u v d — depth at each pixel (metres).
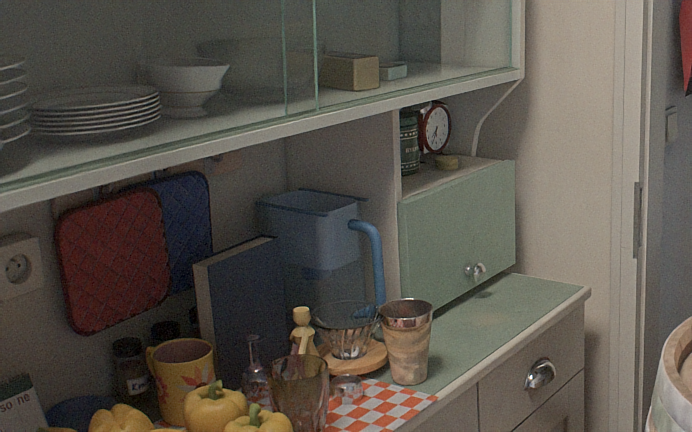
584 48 1.809
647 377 1.947
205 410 1.091
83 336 1.157
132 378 1.211
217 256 1.281
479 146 1.940
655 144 1.853
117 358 1.255
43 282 1.091
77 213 1.137
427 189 1.580
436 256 1.591
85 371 1.200
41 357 1.128
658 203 1.903
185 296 1.379
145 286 1.255
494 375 1.505
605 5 1.777
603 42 1.792
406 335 1.326
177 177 1.313
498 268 1.797
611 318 1.893
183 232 1.331
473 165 1.757
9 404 1.016
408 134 1.649
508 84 1.774
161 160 0.995
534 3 1.832
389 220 1.510
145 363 1.307
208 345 1.223
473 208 1.691
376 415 1.257
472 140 1.827
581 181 1.865
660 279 2.075
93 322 1.168
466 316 1.629
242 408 1.130
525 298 1.725
